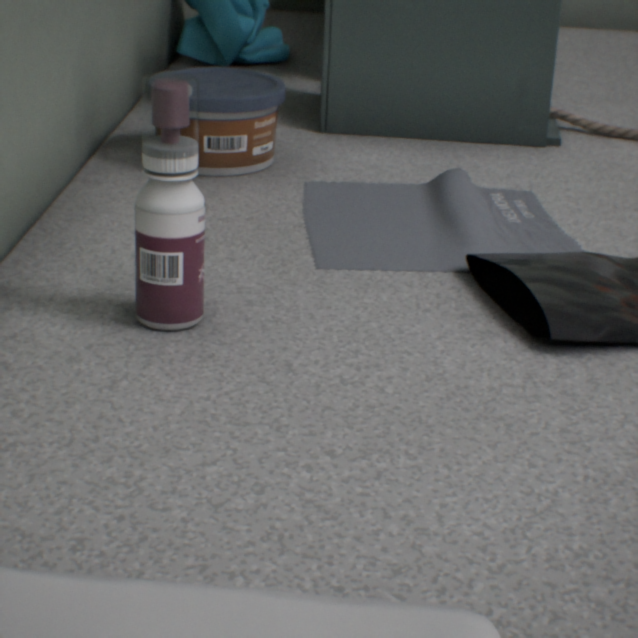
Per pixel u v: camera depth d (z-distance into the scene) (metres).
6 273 0.688
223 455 0.525
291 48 1.207
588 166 0.907
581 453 0.538
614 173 0.894
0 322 0.632
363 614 0.277
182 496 0.496
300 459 0.525
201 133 0.839
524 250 0.749
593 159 0.922
